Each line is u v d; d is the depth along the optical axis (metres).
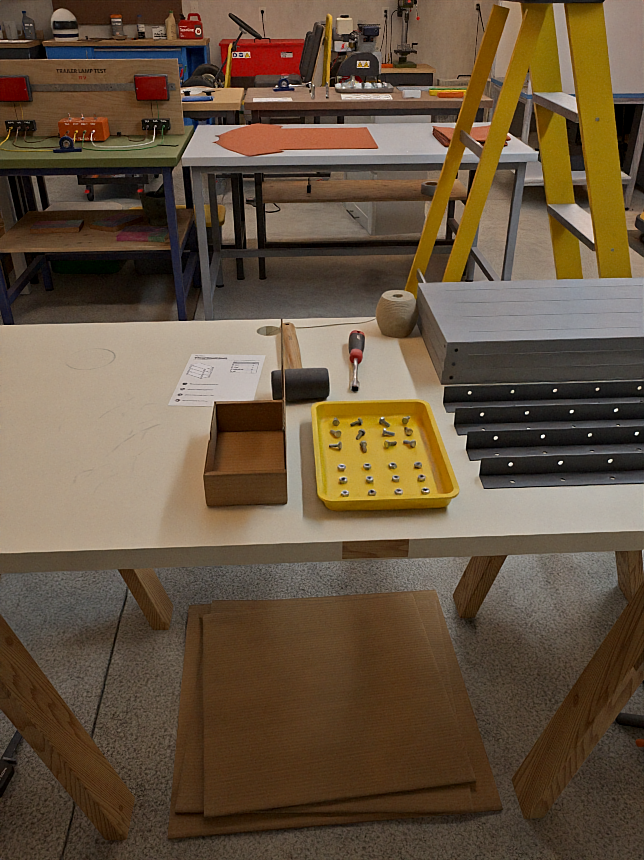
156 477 1.122
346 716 1.645
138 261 4.090
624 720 1.634
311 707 1.665
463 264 1.809
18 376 1.405
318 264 4.287
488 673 1.776
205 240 3.189
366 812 1.468
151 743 1.615
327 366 1.439
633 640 1.263
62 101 3.301
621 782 1.536
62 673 1.777
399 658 1.784
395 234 4.780
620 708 1.308
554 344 1.336
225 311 3.689
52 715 1.301
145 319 3.605
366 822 1.464
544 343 1.333
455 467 1.144
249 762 1.549
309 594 2.003
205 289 3.303
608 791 1.519
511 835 1.441
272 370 1.425
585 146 1.665
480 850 1.417
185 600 1.984
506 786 1.528
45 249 3.209
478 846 1.423
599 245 1.777
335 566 2.097
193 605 1.958
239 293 3.898
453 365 1.352
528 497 1.078
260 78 5.412
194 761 1.561
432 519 1.034
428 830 1.450
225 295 3.874
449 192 2.041
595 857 1.405
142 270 4.122
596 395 1.321
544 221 5.029
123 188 5.822
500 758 1.583
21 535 1.006
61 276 4.121
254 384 1.374
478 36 7.410
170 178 3.047
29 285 3.887
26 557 0.981
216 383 1.378
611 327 1.373
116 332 1.577
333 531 1.012
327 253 3.907
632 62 4.743
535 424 1.248
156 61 3.238
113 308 3.724
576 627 1.900
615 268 1.806
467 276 4.016
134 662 1.805
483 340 1.326
